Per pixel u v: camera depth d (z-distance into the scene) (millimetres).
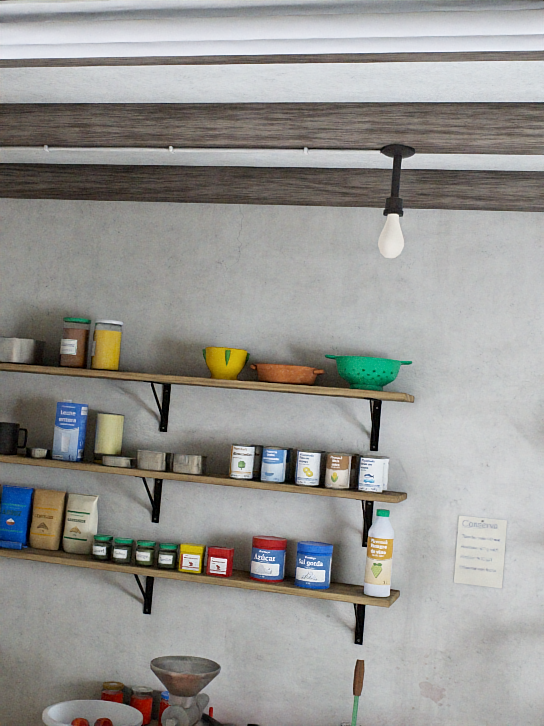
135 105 2522
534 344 3145
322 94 2338
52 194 3249
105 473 3495
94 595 3472
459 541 3160
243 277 3413
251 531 3341
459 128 2304
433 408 3213
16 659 3529
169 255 3491
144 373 3247
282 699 3273
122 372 3265
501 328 3175
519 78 2125
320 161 2940
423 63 2086
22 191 3272
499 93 2228
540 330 3144
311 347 3333
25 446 3498
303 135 2401
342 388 3072
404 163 2883
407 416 3233
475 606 3137
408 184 2935
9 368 3373
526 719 3073
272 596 3306
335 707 3226
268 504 3333
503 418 3153
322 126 2390
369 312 3290
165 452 3308
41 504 3436
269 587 3085
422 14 1130
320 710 3238
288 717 3264
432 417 3212
